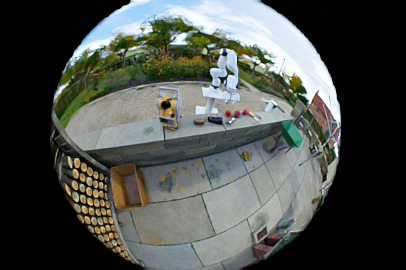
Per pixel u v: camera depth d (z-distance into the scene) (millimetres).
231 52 663
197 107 1705
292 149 1460
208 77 3102
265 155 1275
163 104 515
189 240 441
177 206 723
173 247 336
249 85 4133
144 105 1604
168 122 596
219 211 714
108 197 468
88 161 366
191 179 952
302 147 1595
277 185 886
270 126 1198
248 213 665
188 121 774
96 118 1198
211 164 1106
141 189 645
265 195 806
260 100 2801
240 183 953
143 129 654
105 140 513
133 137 590
